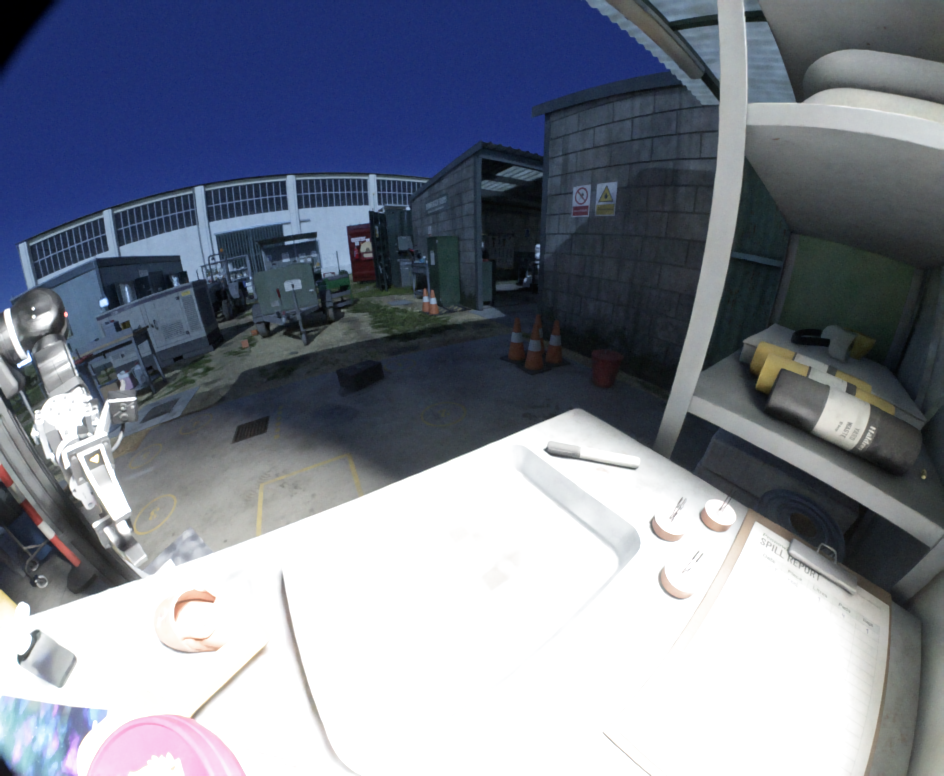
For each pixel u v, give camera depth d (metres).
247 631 0.135
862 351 0.499
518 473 0.371
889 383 0.390
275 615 0.187
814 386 0.283
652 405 2.294
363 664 0.168
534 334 2.690
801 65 0.254
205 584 0.187
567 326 3.388
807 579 0.214
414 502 0.294
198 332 3.345
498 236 8.607
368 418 2.003
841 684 0.115
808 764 0.074
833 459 0.256
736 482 0.614
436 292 5.643
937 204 0.126
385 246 8.095
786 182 0.325
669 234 2.079
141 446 1.421
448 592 0.232
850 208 0.301
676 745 0.119
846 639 0.147
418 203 6.333
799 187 0.322
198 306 3.222
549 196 2.943
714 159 1.549
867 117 0.103
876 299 0.540
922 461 0.231
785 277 0.745
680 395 0.407
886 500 0.196
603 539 0.283
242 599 0.189
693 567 0.241
